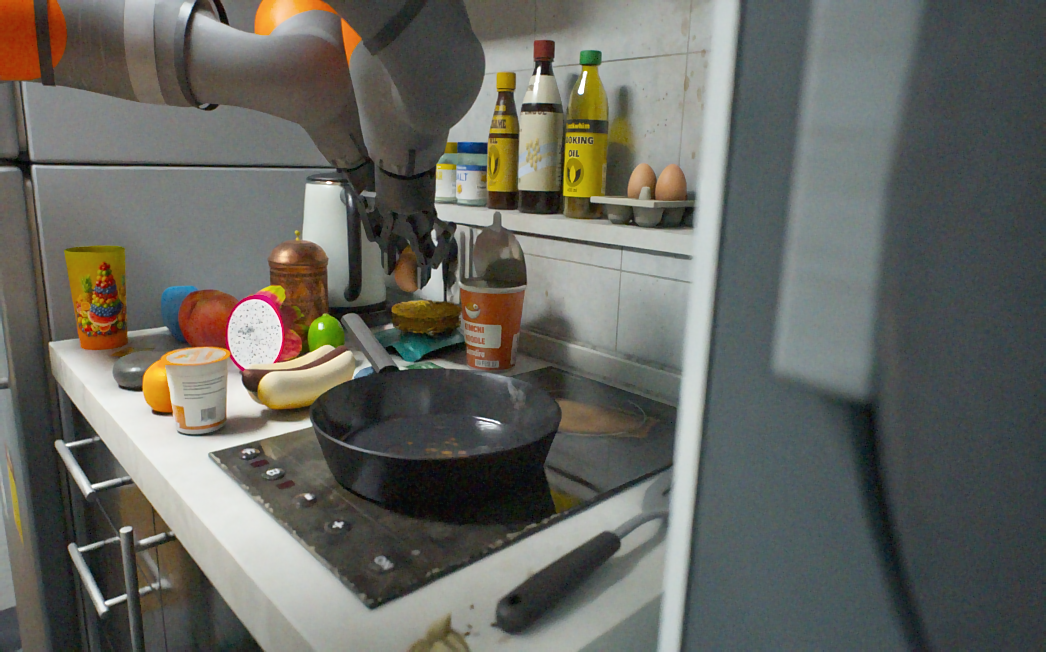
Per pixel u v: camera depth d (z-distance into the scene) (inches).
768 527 8.45
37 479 43.69
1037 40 5.03
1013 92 5.18
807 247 6.88
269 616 18.13
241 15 47.14
